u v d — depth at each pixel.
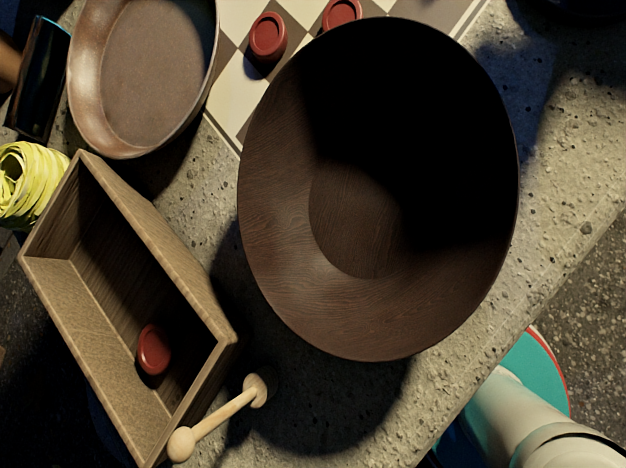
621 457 0.351
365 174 0.235
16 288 1.334
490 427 0.504
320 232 0.239
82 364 0.231
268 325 0.244
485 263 0.171
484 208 0.183
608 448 0.355
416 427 0.208
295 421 0.230
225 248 0.261
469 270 0.179
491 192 0.180
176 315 0.260
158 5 0.304
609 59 0.203
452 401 0.206
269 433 0.234
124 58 0.308
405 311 0.195
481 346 0.204
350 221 0.234
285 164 0.233
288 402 0.233
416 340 0.173
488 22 0.226
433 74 0.199
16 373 1.280
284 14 0.271
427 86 0.205
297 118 0.229
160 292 0.267
